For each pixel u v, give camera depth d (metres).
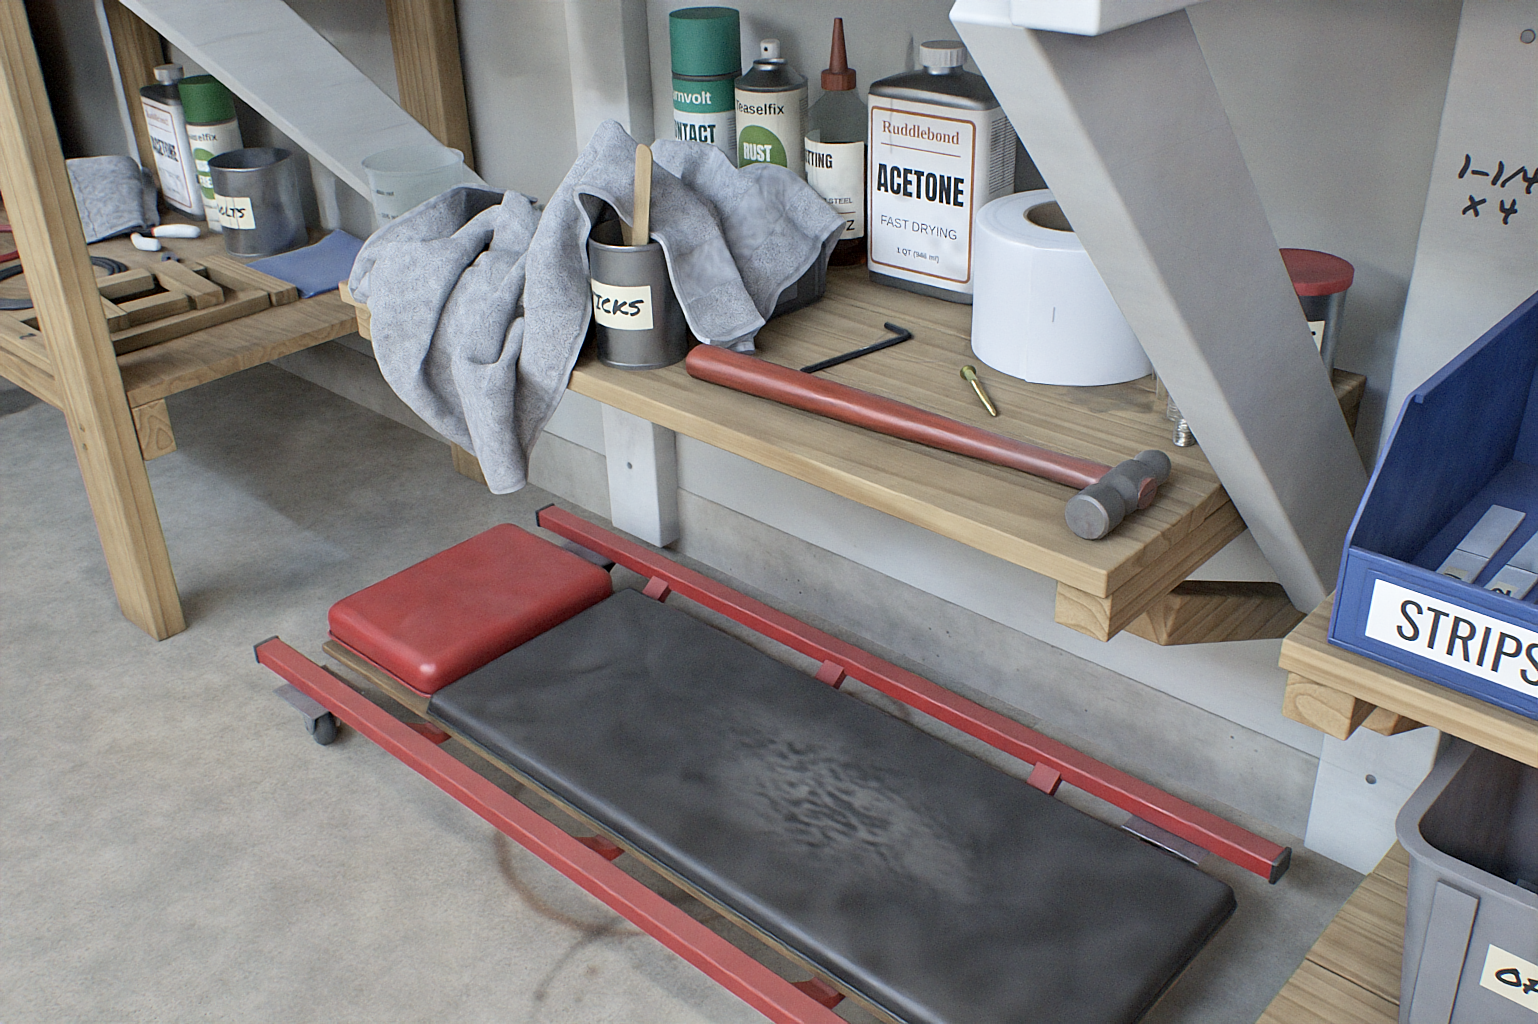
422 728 1.408
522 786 1.429
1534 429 0.934
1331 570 1.031
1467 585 0.715
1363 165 1.071
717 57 1.336
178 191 2.090
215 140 1.974
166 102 2.011
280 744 1.500
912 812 1.236
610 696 1.395
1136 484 0.895
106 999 1.205
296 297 1.787
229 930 1.270
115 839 1.379
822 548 1.639
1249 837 1.197
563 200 1.111
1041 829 1.213
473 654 1.451
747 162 1.336
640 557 1.625
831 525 1.617
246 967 1.231
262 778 1.452
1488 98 0.961
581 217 1.128
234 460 2.086
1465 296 1.019
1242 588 1.081
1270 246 0.782
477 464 1.982
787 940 1.129
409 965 1.228
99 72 2.445
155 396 1.580
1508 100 0.953
